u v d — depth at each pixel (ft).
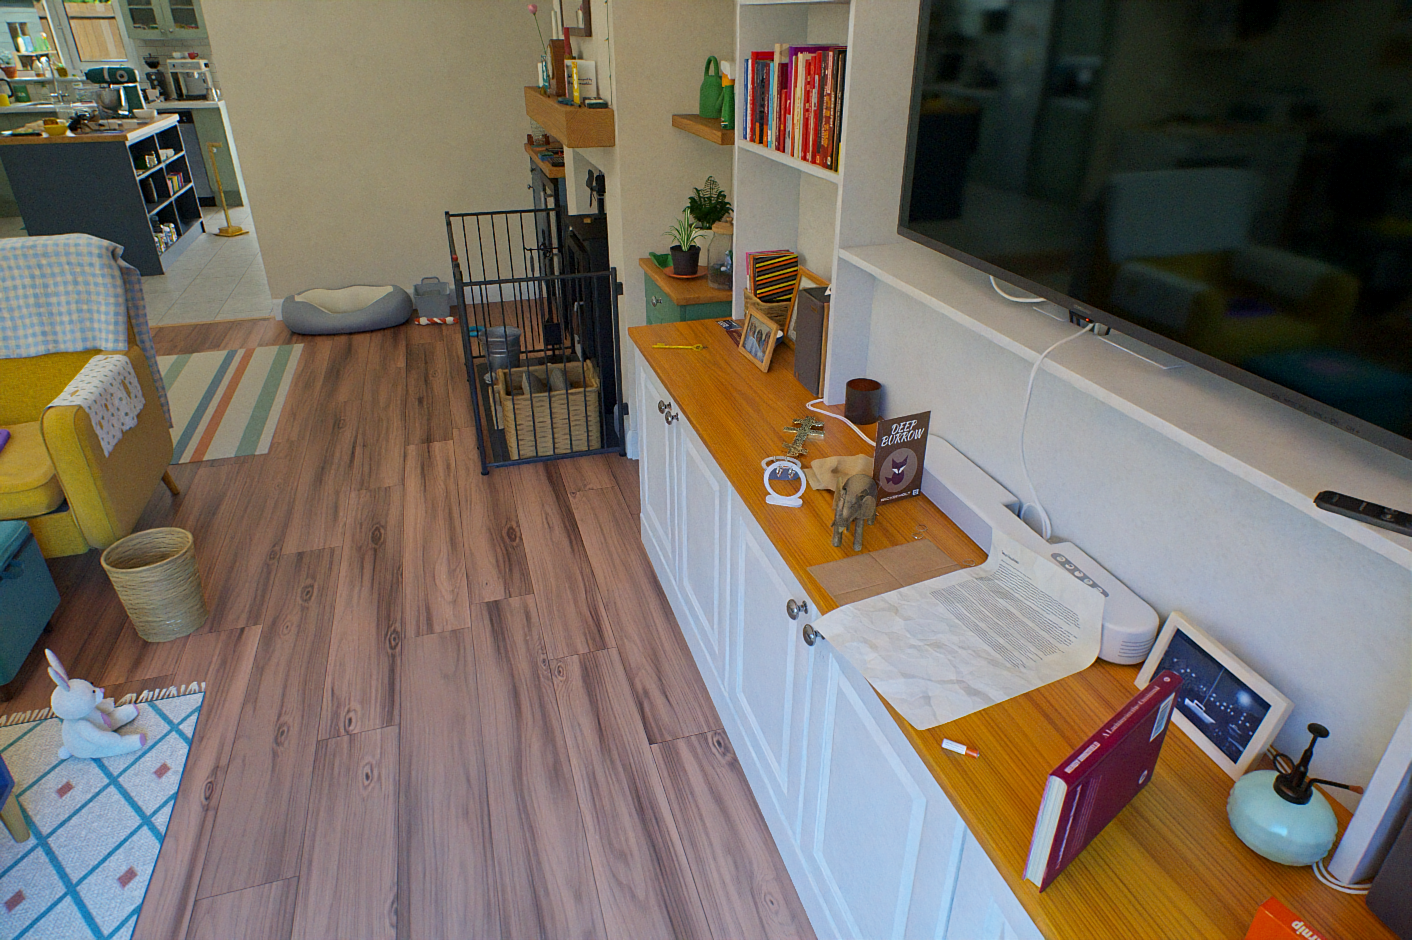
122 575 7.477
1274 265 3.173
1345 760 3.209
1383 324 2.829
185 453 11.312
